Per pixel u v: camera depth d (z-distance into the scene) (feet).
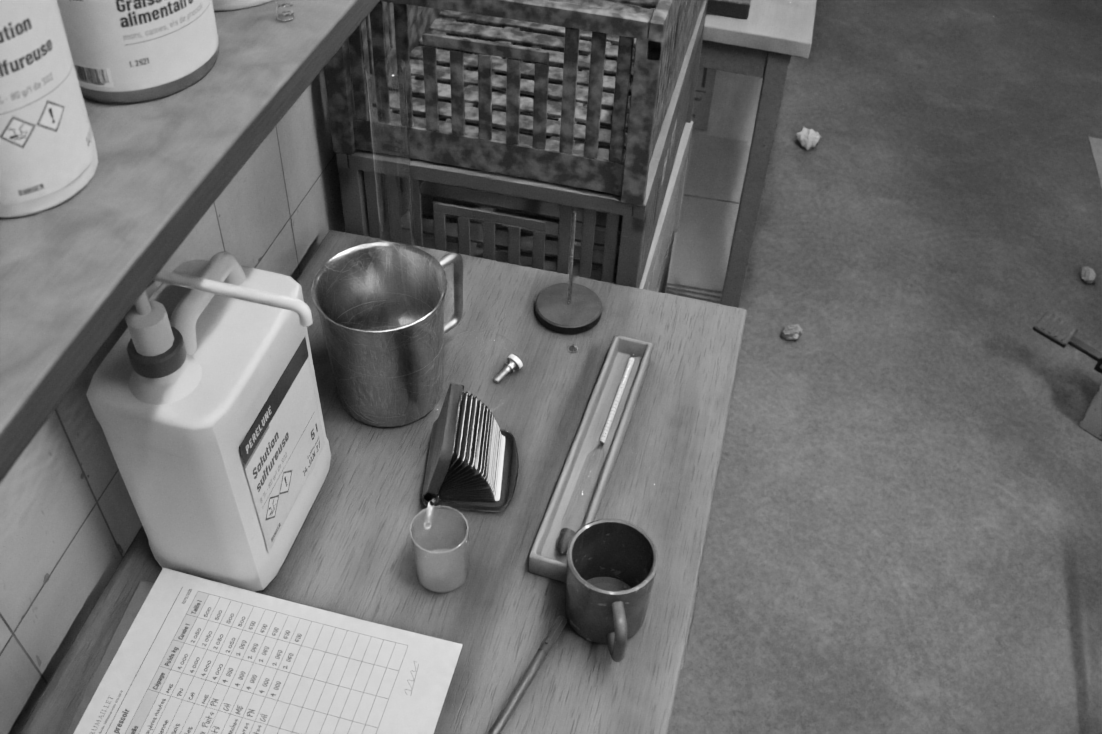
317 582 3.223
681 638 3.122
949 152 10.131
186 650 2.951
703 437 3.690
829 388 7.787
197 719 2.800
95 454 3.116
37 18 1.729
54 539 2.970
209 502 2.855
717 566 6.648
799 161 9.895
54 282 1.801
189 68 2.232
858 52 11.506
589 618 3.004
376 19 3.831
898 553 6.743
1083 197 9.700
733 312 4.155
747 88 9.682
